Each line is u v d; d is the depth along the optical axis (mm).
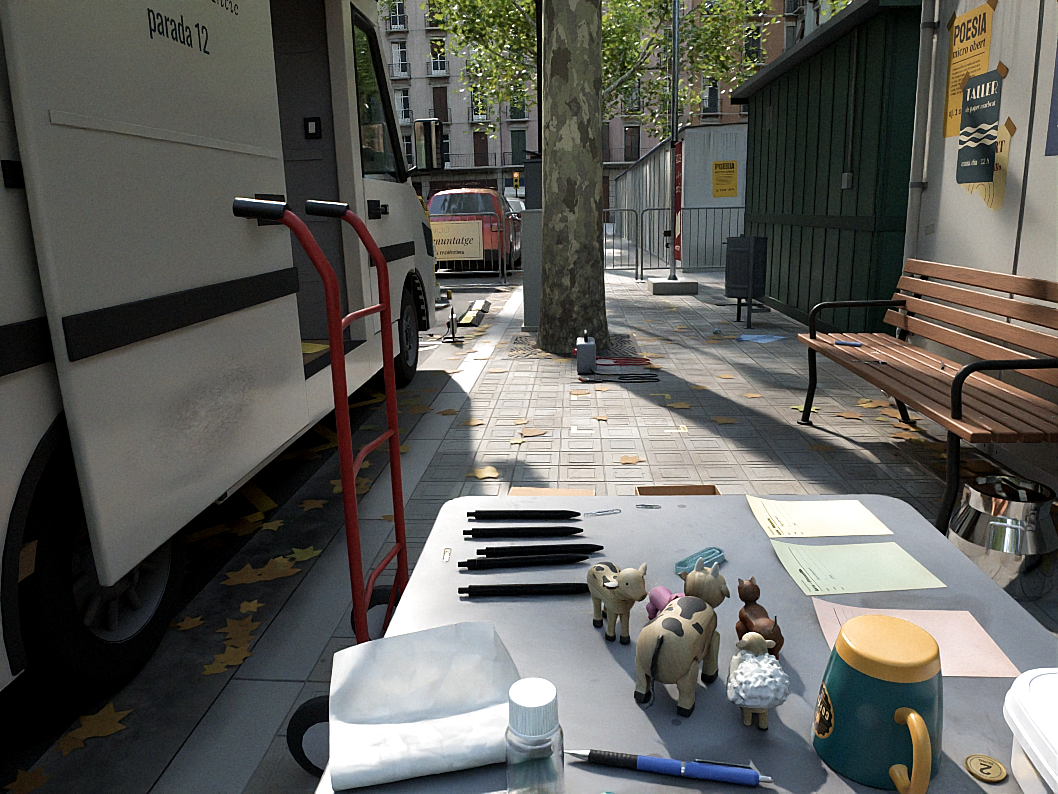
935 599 697
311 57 3445
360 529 2684
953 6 3424
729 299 8952
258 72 2291
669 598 652
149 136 1685
